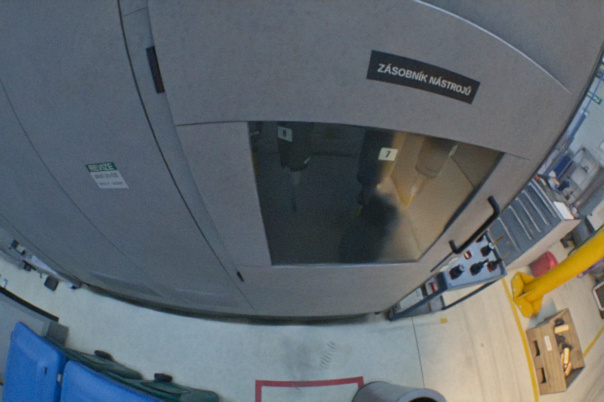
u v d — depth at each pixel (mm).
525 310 1485
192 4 129
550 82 168
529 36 140
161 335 1240
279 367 1246
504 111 223
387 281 703
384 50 182
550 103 194
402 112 240
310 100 228
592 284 1572
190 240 481
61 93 156
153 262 593
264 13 150
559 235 1341
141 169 301
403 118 246
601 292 1276
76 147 236
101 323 1132
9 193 264
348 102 231
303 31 167
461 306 1605
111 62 158
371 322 1524
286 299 868
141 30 143
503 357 1207
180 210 391
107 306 1253
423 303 1046
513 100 207
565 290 1594
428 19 150
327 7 149
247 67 192
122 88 190
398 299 1008
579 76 149
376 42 176
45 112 163
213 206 360
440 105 229
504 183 342
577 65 137
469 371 1181
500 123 239
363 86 215
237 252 491
